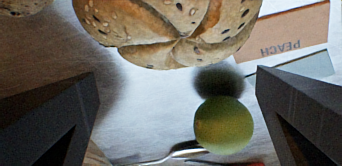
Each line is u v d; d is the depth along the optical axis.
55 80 0.279
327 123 0.064
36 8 0.157
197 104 0.368
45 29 0.220
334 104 0.066
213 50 0.183
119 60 0.266
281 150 0.090
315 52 0.302
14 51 0.236
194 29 0.159
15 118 0.059
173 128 0.425
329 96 0.071
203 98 0.356
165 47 0.171
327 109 0.064
